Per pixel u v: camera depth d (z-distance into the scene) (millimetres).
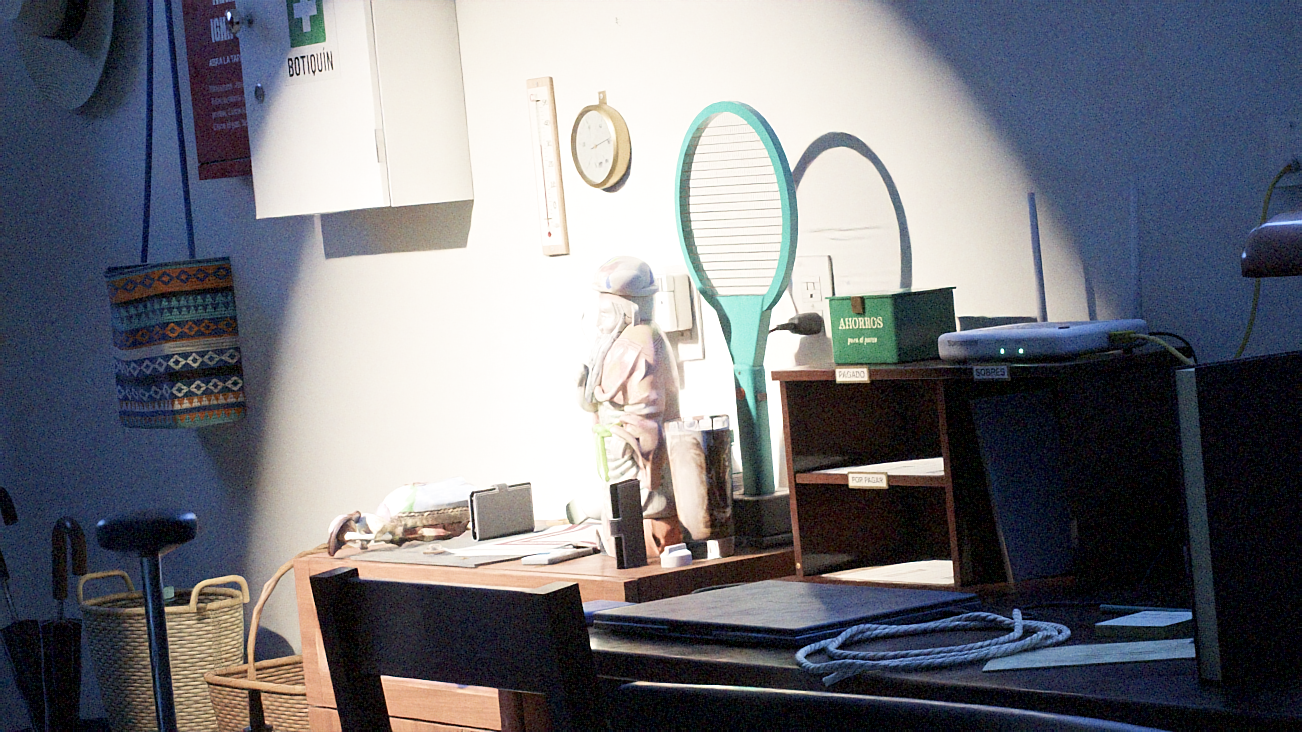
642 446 3803
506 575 3844
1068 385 3326
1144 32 3459
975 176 3692
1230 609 2703
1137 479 3378
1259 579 2717
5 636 5400
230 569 5169
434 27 4470
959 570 3484
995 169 3665
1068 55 3553
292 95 4581
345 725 3063
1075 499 3330
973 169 3694
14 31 5487
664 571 3698
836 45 3860
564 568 3823
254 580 5111
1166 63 3439
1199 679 2727
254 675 4485
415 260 4642
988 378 3404
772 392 4027
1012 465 3505
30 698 5378
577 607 2763
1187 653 2871
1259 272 3031
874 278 3851
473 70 4474
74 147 5439
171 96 5157
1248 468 2711
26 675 5387
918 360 3602
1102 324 3396
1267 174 3343
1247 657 2711
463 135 4495
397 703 4071
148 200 5150
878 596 3309
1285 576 2730
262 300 4998
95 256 5421
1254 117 3348
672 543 3840
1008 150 3645
